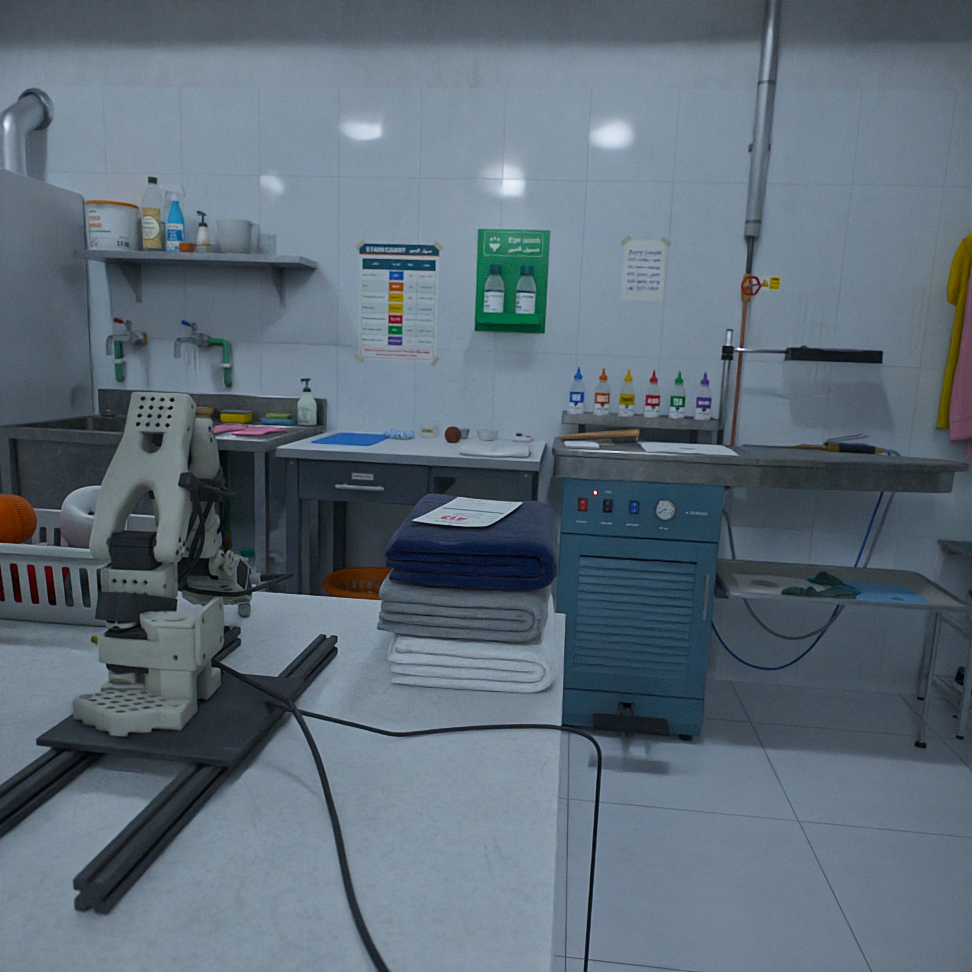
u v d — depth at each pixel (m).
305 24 2.945
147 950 0.425
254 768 0.612
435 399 3.118
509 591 0.767
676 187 2.890
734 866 2.000
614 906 1.837
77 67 3.064
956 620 2.906
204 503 0.742
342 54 2.948
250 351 3.168
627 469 2.484
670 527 2.501
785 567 2.822
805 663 3.131
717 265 2.919
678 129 2.857
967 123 2.751
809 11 2.754
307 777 0.602
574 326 3.013
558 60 2.870
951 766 2.552
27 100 3.030
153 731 0.606
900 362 2.905
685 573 2.533
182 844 0.516
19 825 0.529
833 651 3.111
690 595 2.535
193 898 0.466
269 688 0.664
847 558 3.045
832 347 2.923
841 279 2.880
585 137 2.896
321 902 0.467
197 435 0.712
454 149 2.953
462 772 0.618
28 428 2.649
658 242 2.927
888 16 2.730
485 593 0.762
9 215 2.732
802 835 2.144
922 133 2.772
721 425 2.929
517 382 3.072
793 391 2.964
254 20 2.963
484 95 2.910
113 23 3.021
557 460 2.503
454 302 3.047
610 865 1.985
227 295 3.141
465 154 2.952
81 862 0.494
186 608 0.975
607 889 1.895
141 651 0.622
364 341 3.109
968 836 2.169
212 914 0.453
